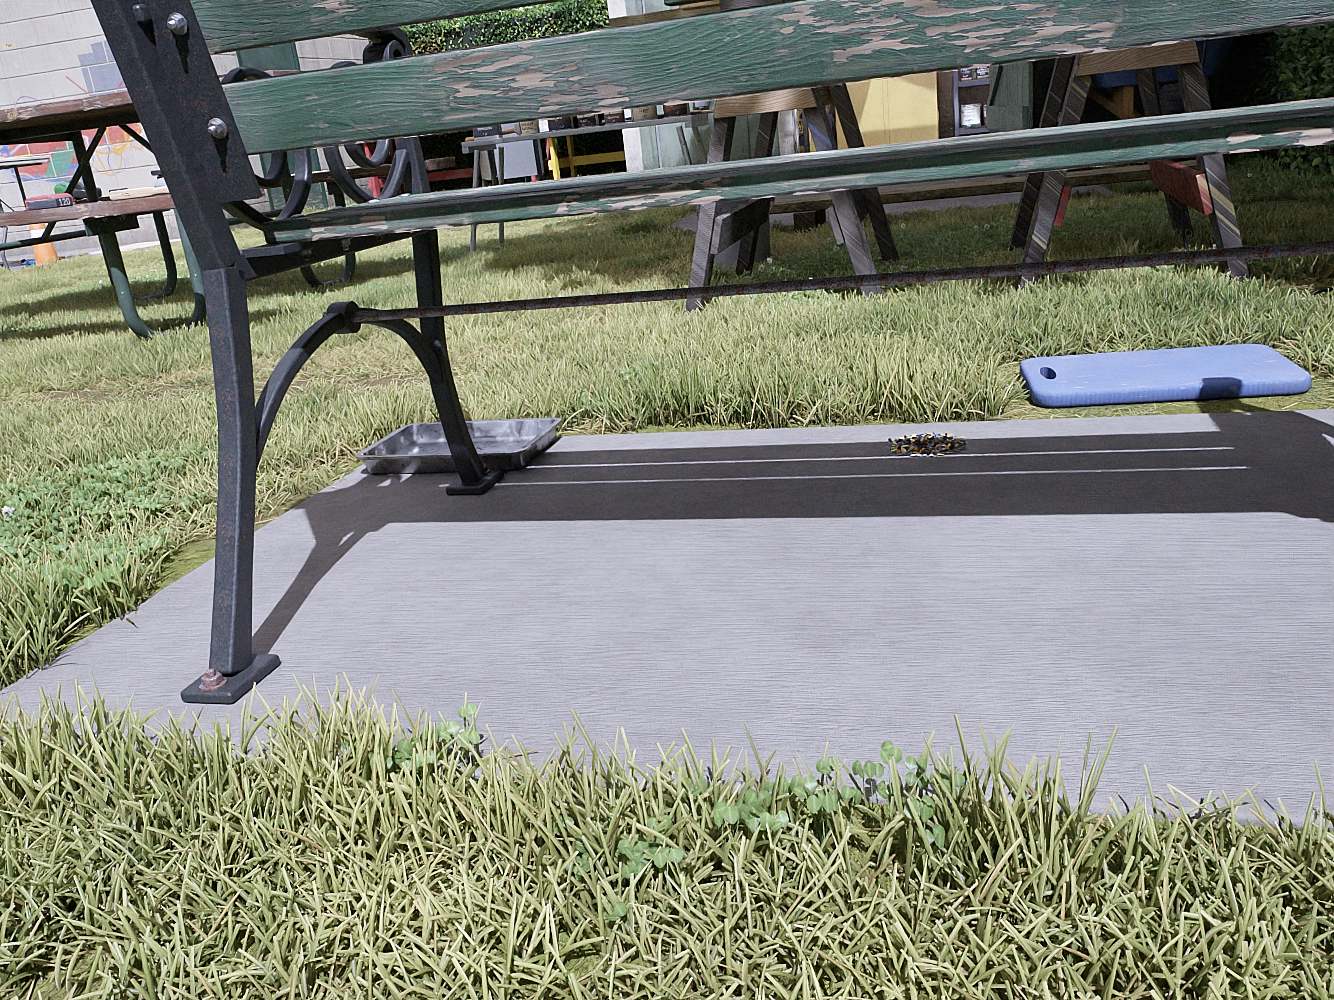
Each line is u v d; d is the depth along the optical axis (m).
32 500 1.737
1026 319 2.161
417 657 1.108
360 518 1.553
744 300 2.735
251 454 1.111
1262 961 0.592
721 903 0.695
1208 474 1.345
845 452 1.592
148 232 9.221
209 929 0.737
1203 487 1.306
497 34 11.122
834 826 0.721
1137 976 0.602
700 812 0.778
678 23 0.887
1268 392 1.638
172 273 4.704
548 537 1.395
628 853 0.718
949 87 10.079
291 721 0.910
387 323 1.382
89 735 0.875
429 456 1.699
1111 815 0.711
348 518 1.560
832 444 1.636
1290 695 0.867
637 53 0.907
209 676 1.063
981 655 0.983
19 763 0.887
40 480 1.850
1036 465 1.446
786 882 0.705
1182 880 0.696
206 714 1.042
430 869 0.739
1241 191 3.797
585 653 1.074
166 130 1.005
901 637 1.032
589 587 1.228
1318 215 3.030
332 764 0.862
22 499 1.727
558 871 0.711
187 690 1.066
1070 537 1.210
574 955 0.694
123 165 9.062
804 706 0.934
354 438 1.893
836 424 1.763
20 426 2.232
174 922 0.768
